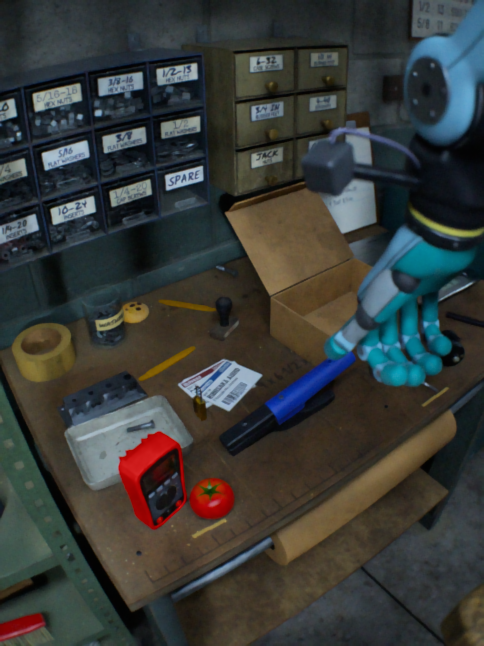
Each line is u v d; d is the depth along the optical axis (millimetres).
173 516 654
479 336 954
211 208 1116
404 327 430
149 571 583
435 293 418
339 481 701
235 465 727
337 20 1045
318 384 751
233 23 911
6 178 650
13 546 639
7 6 656
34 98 617
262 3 921
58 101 640
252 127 857
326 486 690
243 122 841
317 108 917
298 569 1194
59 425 789
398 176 292
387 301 366
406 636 1202
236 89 801
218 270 1172
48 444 755
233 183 901
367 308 380
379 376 410
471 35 218
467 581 1325
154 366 908
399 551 1448
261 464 727
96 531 630
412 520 1292
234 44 829
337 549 1237
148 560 597
